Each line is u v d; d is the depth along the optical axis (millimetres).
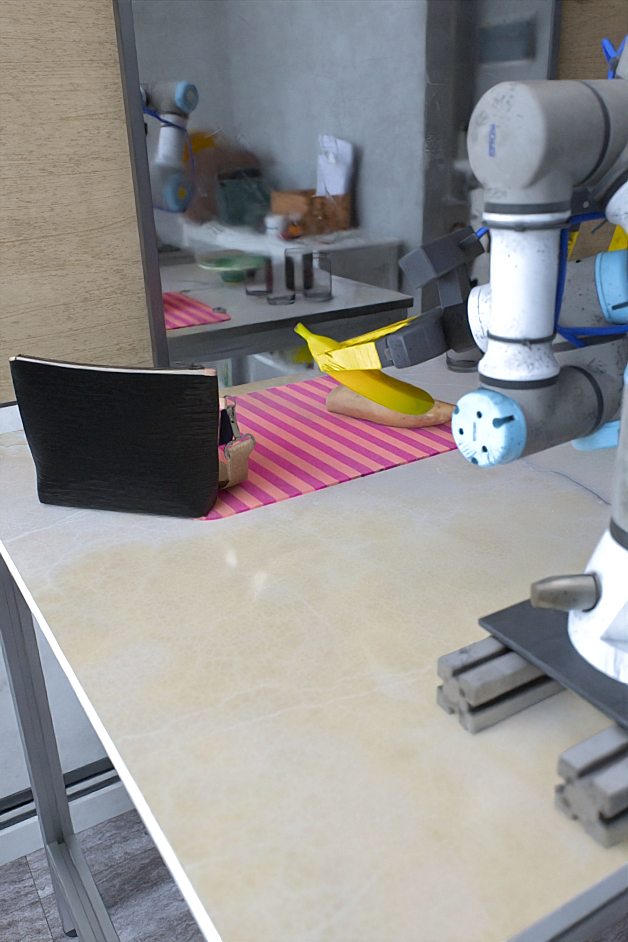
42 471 907
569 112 572
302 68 1378
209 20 1279
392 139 1506
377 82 1455
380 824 499
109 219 1338
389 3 1419
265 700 607
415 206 1578
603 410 697
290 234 1465
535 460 994
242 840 491
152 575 777
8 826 1563
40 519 893
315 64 1387
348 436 1078
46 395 878
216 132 1340
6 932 1441
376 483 949
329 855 479
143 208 1316
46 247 1303
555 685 596
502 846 481
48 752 1280
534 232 604
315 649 662
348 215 1511
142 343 1433
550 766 538
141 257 1361
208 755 557
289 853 482
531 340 631
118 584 764
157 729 582
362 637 675
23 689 1223
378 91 1462
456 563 778
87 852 1591
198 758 555
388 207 1548
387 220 1556
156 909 1473
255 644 671
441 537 826
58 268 1323
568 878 460
